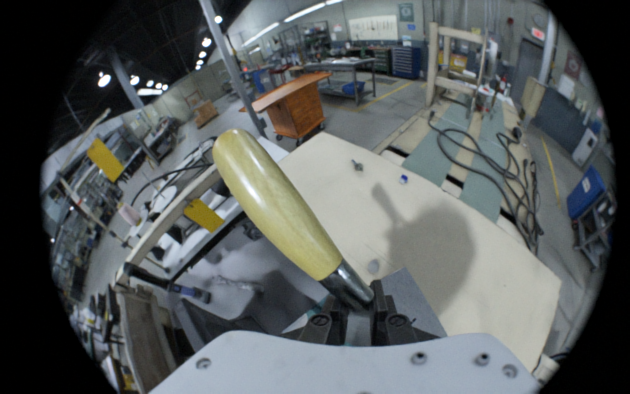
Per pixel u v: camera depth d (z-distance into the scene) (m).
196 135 4.385
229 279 0.507
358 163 0.473
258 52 8.216
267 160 0.081
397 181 0.439
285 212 0.074
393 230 0.358
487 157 0.451
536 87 0.357
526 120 0.719
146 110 4.274
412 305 0.112
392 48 3.287
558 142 1.296
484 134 0.556
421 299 0.113
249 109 1.316
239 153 0.074
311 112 2.158
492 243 0.267
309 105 2.069
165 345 0.266
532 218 0.279
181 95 6.435
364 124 2.424
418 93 3.022
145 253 0.331
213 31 0.673
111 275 1.400
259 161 0.077
